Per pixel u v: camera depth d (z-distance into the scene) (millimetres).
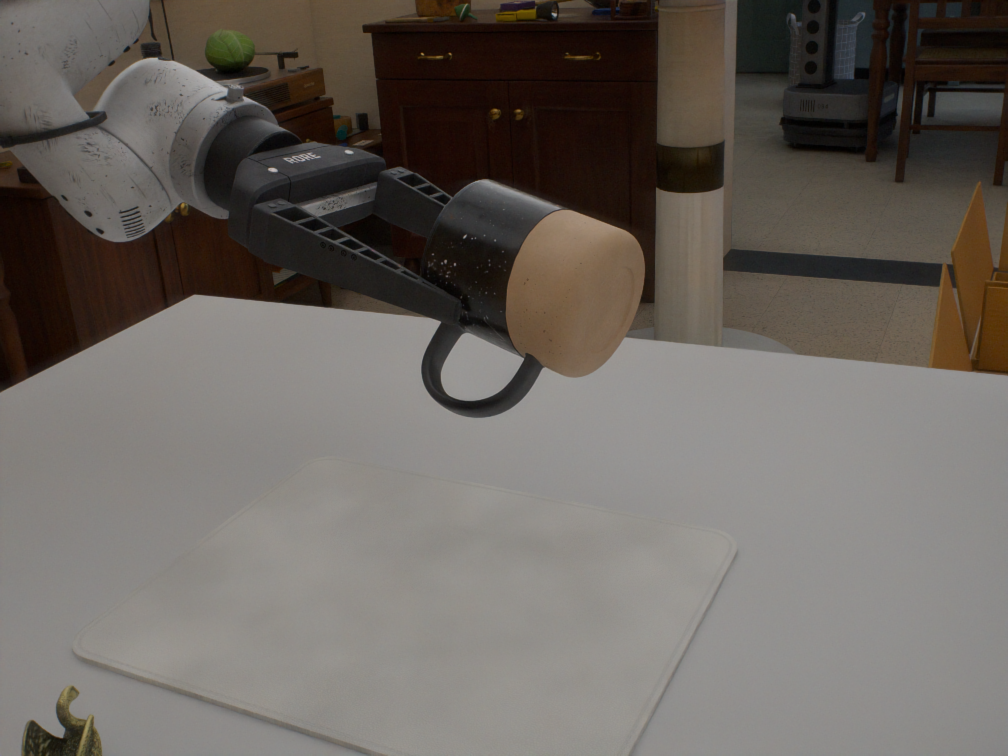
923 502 696
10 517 743
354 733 523
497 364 945
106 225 681
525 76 3067
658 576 630
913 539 657
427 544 676
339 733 524
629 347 964
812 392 857
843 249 3595
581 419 835
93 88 2881
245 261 2867
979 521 672
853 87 4931
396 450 804
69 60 630
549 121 3092
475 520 699
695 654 569
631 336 2875
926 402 829
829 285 3277
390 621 605
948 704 524
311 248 599
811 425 804
